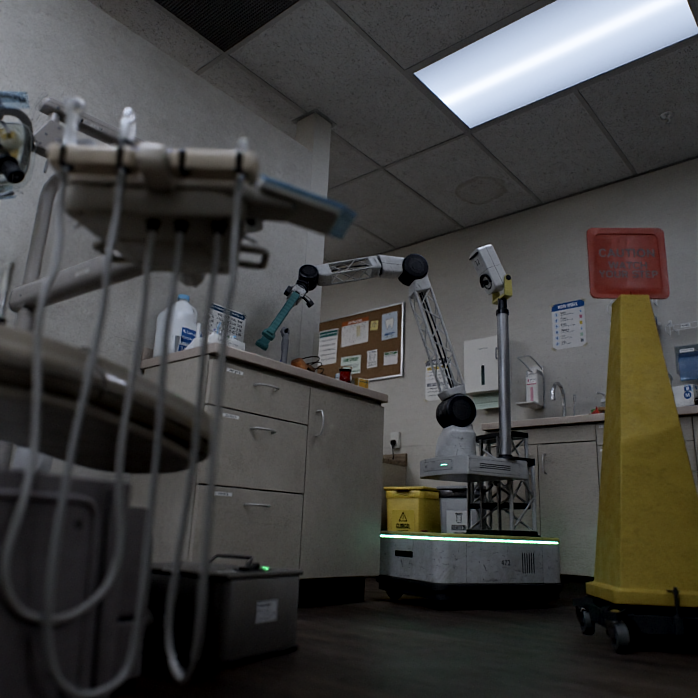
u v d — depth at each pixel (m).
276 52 3.001
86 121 2.017
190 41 2.954
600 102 3.254
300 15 2.780
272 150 3.108
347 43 2.928
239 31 2.896
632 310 2.023
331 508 2.444
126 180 0.998
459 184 4.064
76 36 2.371
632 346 1.979
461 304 4.503
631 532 1.781
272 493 2.225
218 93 2.885
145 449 1.226
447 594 2.409
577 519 3.104
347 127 3.537
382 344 4.870
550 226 4.191
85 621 0.843
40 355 0.852
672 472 1.832
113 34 2.497
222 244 1.086
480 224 4.559
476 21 2.773
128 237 1.073
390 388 4.738
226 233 1.044
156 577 1.394
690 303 3.517
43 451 1.351
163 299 2.502
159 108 2.618
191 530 1.969
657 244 2.130
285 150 3.182
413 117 3.429
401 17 2.768
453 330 4.495
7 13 2.179
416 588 2.514
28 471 0.802
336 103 3.342
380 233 4.773
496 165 3.840
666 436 1.871
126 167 0.948
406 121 3.465
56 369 0.954
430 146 3.679
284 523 2.248
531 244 4.251
